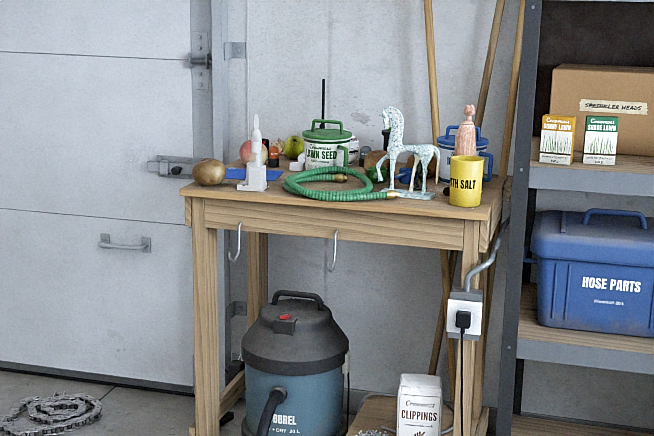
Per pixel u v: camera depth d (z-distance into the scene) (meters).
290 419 2.704
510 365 2.399
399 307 3.010
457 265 2.926
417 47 2.802
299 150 2.859
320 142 2.594
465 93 2.795
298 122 2.955
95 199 3.153
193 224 2.523
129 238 3.154
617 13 2.576
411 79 2.829
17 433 2.912
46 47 3.066
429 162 2.394
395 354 3.052
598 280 2.386
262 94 2.965
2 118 3.174
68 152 3.138
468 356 2.402
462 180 2.310
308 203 2.389
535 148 2.516
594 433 2.823
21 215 3.245
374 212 2.379
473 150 2.457
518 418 2.908
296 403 2.692
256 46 2.934
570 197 2.785
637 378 2.859
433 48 2.714
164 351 3.220
